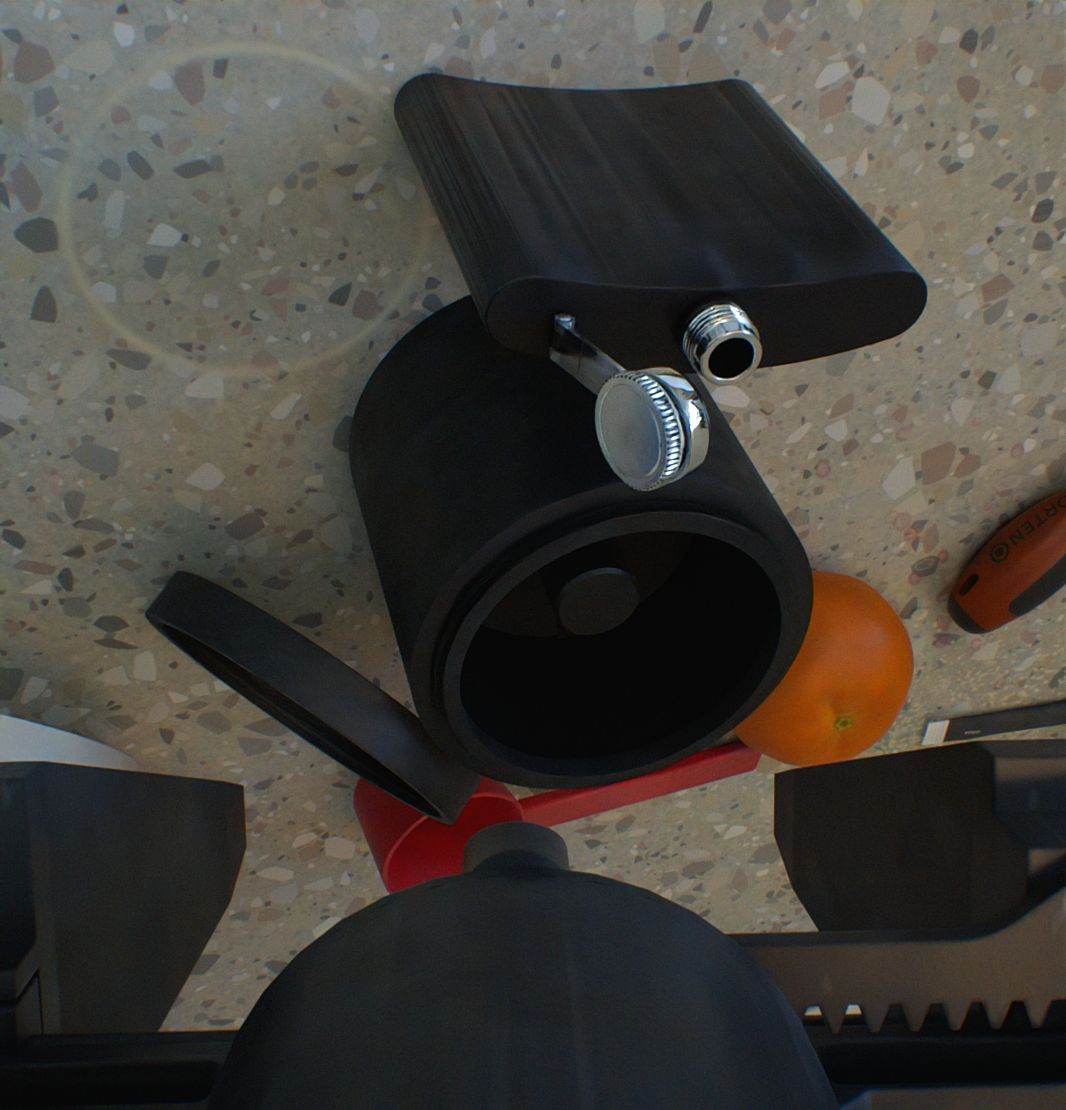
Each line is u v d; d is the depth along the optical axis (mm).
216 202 359
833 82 380
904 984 144
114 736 461
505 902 124
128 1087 146
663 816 555
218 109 345
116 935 178
